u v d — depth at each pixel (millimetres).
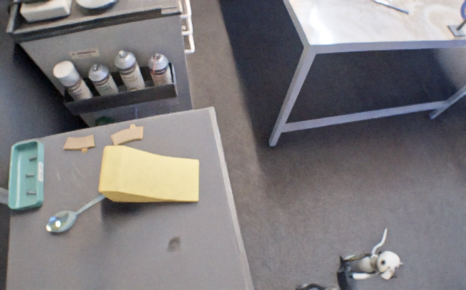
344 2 948
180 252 586
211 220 620
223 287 564
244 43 1932
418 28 938
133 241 585
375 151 1677
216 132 731
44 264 543
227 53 1882
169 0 783
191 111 726
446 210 1556
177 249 588
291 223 1463
